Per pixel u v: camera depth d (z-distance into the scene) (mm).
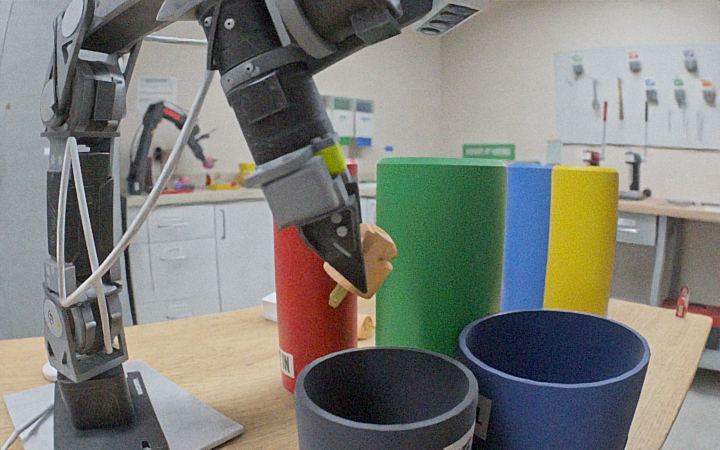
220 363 567
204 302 1929
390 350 314
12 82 1146
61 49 271
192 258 1878
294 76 240
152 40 366
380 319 420
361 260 251
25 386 388
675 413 365
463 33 3247
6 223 1201
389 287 402
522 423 249
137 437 331
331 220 241
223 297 1991
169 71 2130
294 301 467
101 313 300
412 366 311
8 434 279
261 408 457
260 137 244
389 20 210
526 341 391
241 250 2035
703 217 1433
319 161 197
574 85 2543
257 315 781
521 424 249
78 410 315
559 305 601
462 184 365
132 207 1675
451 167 363
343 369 306
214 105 2334
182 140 265
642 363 249
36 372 433
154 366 531
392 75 3149
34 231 1290
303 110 244
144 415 373
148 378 473
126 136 2023
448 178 364
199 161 2317
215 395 476
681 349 529
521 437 249
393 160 391
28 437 279
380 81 3083
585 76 2467
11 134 1181
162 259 1753
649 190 2104
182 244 1841
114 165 1502
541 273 704
